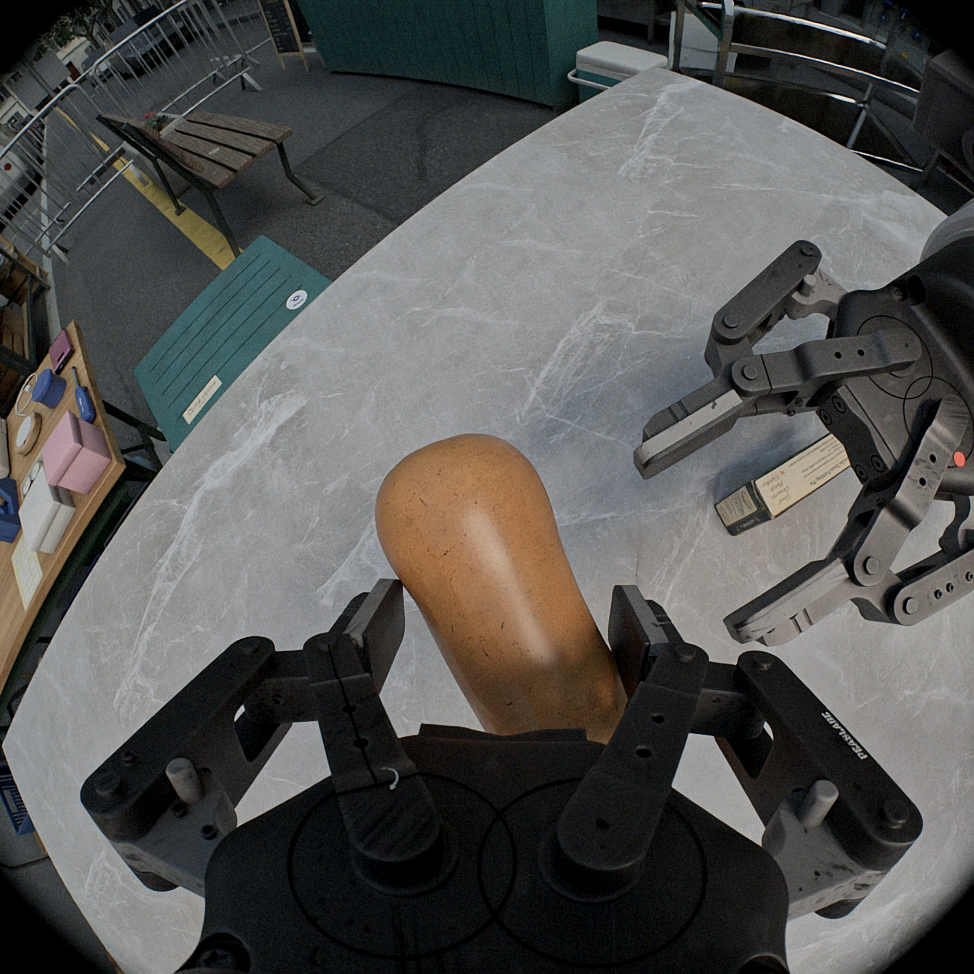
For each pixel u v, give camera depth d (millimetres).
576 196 519
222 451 483
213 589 430
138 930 292
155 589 443
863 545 98
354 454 449
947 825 214
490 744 68
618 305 454
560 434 419
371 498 430
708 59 1247
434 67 1878
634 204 501
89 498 544
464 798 56
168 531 464
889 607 93
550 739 70
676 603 354
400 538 125
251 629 408
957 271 83
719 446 389
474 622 117
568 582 126
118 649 428
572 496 399
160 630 425
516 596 117
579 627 120
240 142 1383
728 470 381
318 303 529
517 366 449
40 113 1485
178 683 402
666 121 559
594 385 429
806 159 496
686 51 1254
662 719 66
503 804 55
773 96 971
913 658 288
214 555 442
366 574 407
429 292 501
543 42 1376
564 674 111
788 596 103
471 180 562
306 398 483
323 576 414
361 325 502
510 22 1356
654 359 427
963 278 80
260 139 1343
